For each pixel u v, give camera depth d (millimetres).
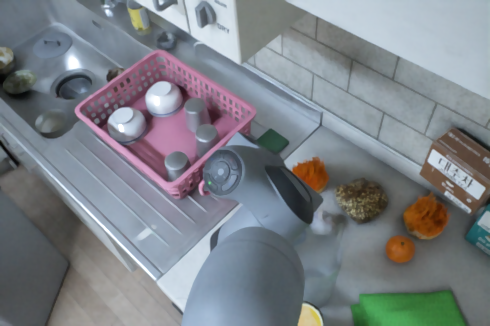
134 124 1203
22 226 1611
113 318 1819
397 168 1101
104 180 1165
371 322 899
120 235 1066
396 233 1016
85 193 1146
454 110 880
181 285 984
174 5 734
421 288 941
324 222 994
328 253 1001
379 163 1127
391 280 956
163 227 1073
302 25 1032
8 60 1754
